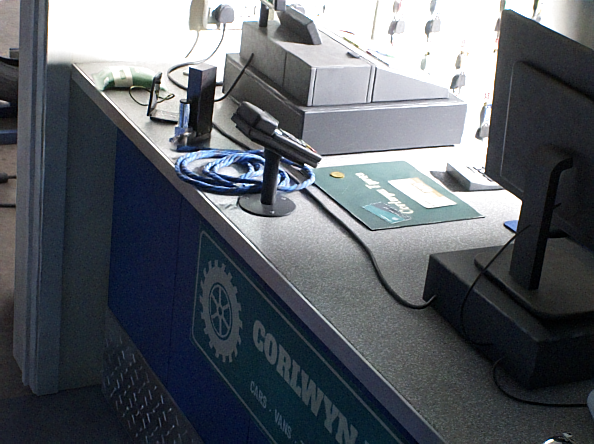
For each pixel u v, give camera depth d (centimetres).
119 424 333.7
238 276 256.8
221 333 267.7
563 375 186.8
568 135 188.0
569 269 202.3
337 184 250.7
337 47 273.5
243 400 260.6
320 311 201.5
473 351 195.0
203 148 258.9
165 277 294.9
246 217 232.0
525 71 195.8
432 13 346.2
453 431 173.6
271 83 272.8
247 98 281.7
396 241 229.7
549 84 190.6
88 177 321.9
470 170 263.2
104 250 333.2
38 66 307.0
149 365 311.3
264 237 224.8
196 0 314.5
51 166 314.5
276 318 242.5
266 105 273.3
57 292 330.7
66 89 307.6
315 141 262.0
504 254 204.9
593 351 187.6
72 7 299.5
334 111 261.0
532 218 190.8
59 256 326.4
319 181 251.1
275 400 246.5
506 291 194.7
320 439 230.6
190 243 278.7
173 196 285.2
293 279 210.8
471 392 183.7
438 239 232.6
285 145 229.4
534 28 195.4
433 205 245.9
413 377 185.7
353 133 265.5
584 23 374.6
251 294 251.9
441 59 354.2
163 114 275.2
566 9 369.2
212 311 270.9
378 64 266.9
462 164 270.3
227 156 254.6
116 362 333.1
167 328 297.0
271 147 228.7
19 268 342.8
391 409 183.1
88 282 335.1
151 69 306.5
